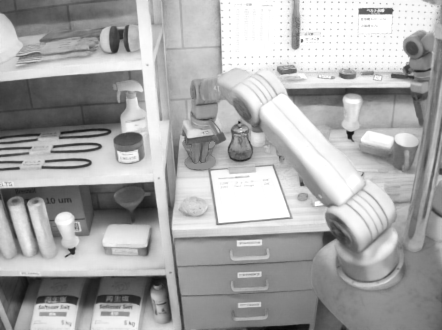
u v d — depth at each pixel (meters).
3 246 1.896
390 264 1.059
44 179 1.669
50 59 1.499
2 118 1.971
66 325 2.097
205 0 1.770
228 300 1.727
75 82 1.910
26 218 1.872
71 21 1.784
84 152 1.809
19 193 1.929
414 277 1.107
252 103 1.045
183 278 1.668
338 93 1.974
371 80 1.846
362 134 2.017
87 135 1.897
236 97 1.071
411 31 1.823
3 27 1.562
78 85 1.917
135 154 1.718
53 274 1.889
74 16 1.774
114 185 2.156
